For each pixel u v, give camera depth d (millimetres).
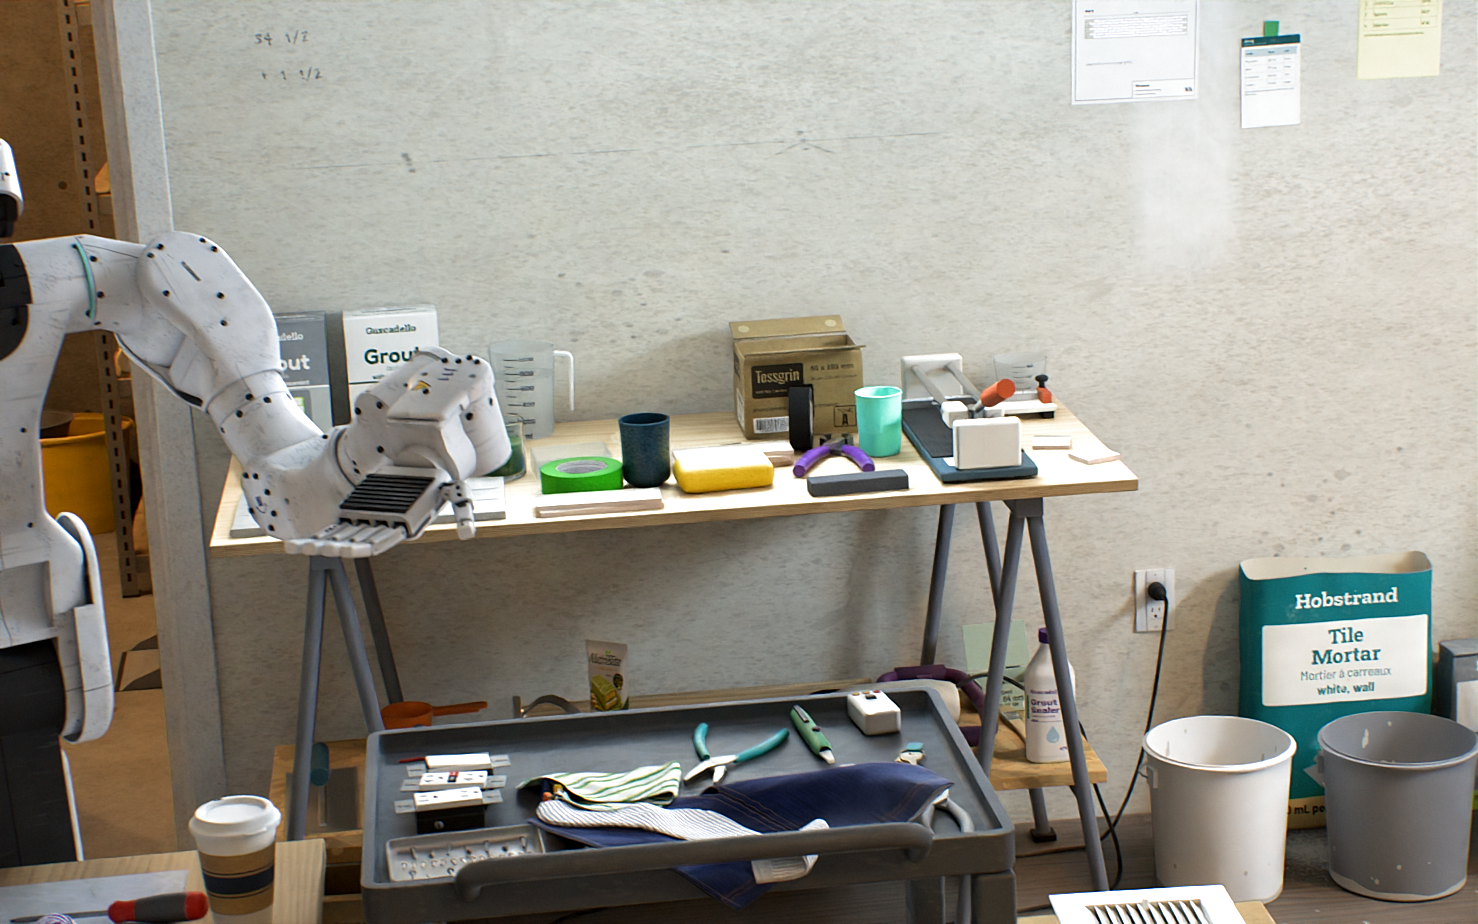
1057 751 4450
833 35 4614
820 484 4171
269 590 4733
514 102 4576
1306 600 4829
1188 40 4690
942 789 2759
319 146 4555
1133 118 4713
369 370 4563
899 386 4781
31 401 2974
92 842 5118
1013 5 4639
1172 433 4864
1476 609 5019
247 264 4589
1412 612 4858
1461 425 4926
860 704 3048
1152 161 4736
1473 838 4880
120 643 6254
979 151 4694
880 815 2748
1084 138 4711
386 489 2578
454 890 2638
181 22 4480
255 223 4574
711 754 2996
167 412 4621
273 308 4613
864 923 4621
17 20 7078
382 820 2852
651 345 4708
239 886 2821
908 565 4865
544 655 4824
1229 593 4953
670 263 4676
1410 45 4740
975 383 4796
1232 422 4873
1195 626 4961
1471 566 4997
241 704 4778
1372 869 4627
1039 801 4909
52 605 3062
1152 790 4646
